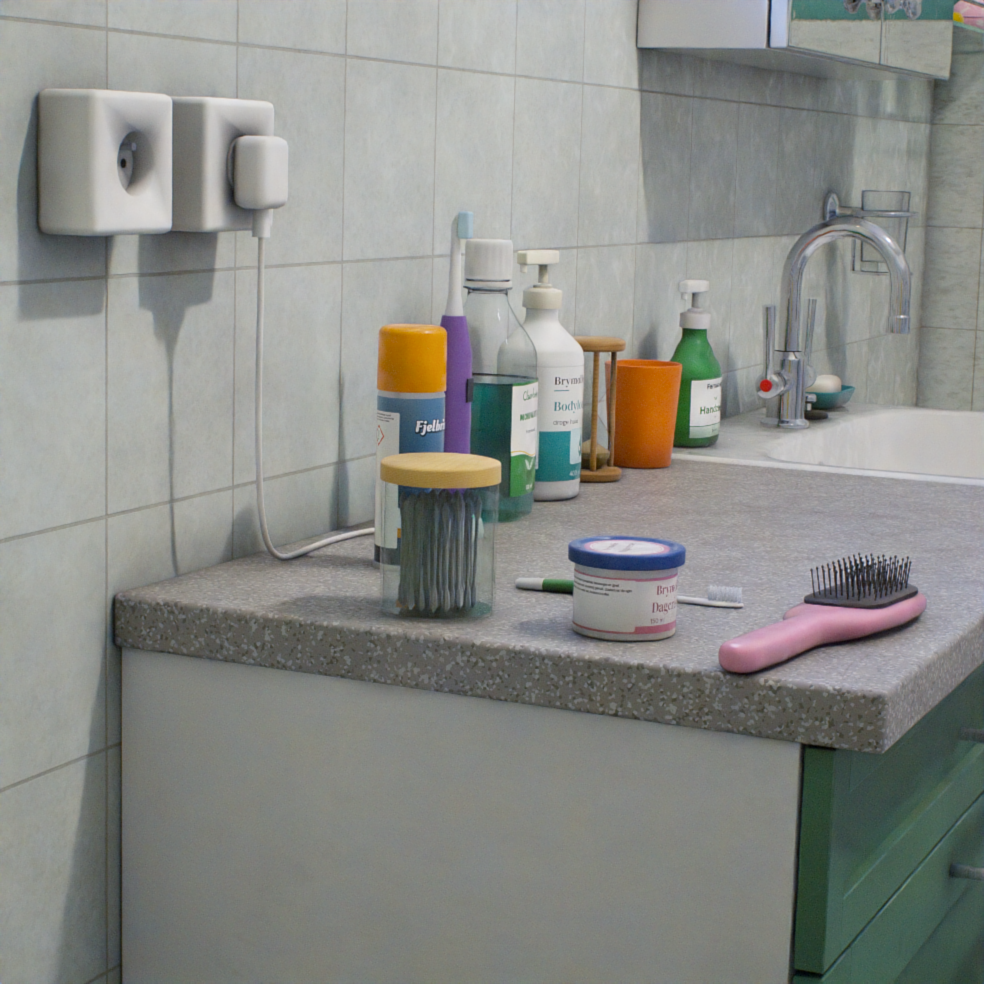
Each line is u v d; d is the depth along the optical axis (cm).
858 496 186.1
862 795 128.4
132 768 138.9
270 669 133.5
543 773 126.4
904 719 120.1
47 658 131.1
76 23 128.0
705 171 230.6
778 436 226.7
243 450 149.7
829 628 126.5
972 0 280.0
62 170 124.8
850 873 127.5
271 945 136.1
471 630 128.7
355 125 160.0
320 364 158.5
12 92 123.2
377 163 163.7
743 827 121.5
